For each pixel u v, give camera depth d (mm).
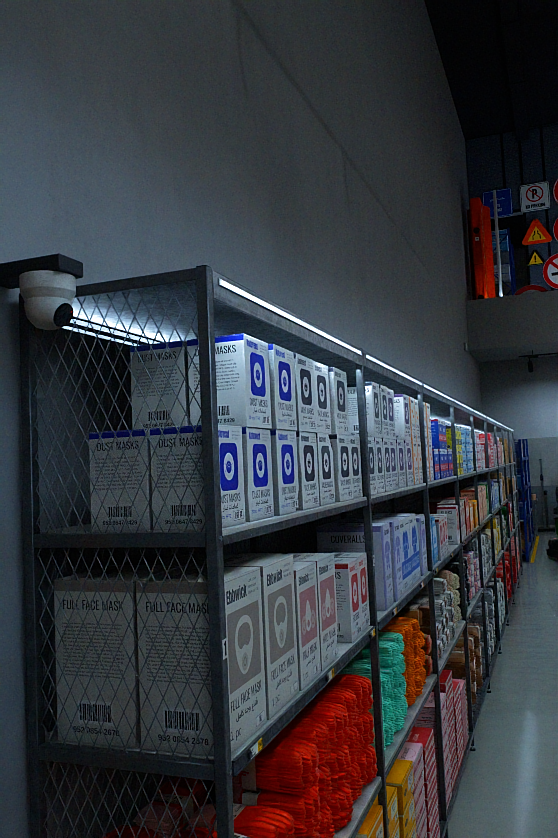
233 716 1422
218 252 2601
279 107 3333
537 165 11667
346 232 4333
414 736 3304
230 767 1363
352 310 4345
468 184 12041
